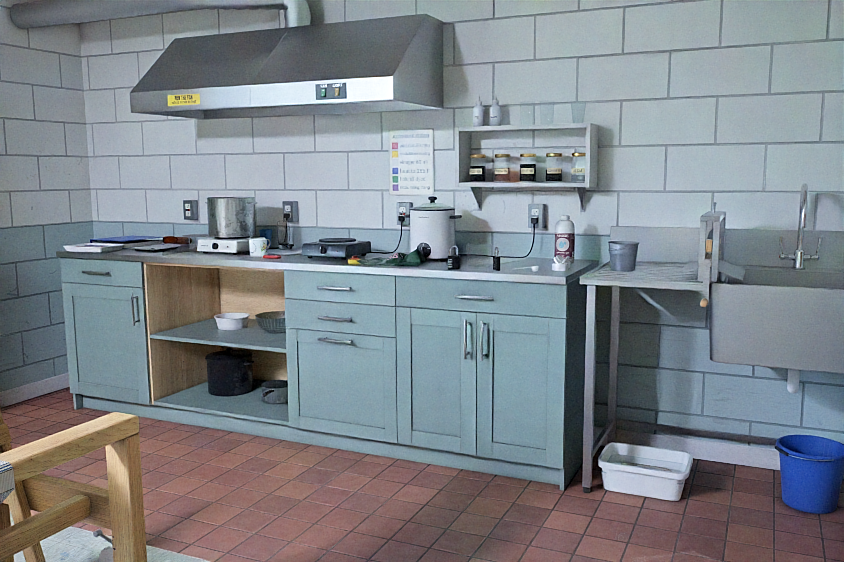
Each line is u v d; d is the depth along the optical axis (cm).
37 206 451.4
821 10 308.8
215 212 391.3
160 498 312.5
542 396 314.7
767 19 317.2
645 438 360.1
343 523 289.2
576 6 348.0
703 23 327.3
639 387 359.4
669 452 326.8
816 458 288.5
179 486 324.4
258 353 445.1
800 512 296.0
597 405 368.9
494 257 322.1
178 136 451.4
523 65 361.6
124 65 461.0
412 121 388.7
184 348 425.6
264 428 384.1
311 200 419.6
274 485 324.8
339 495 314.3
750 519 290.4
